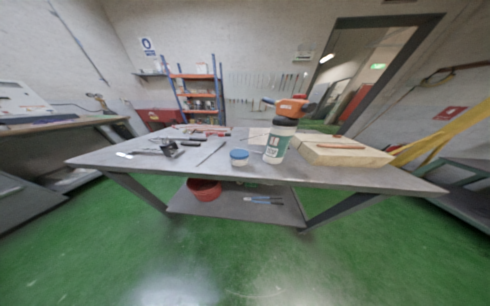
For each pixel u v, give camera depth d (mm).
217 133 607
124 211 881
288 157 396
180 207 772
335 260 629
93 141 1438
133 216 844
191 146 475
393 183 277
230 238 720
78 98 1278
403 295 518
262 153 413
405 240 726
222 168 326
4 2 863
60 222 795
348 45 3708
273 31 1391
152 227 774
